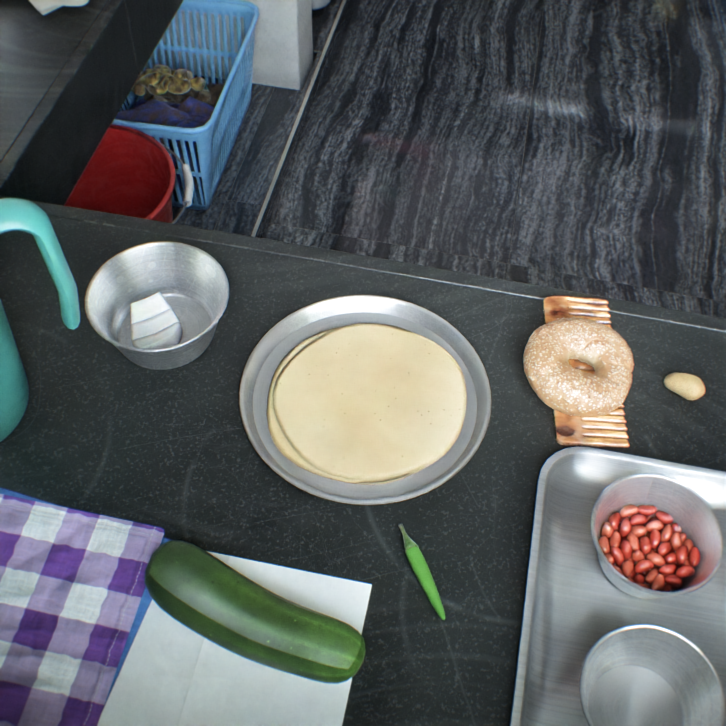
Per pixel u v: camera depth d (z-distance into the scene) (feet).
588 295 2.572
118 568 2.030
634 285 6.204
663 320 2.531
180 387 2.341
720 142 7.133
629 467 2.197
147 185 5.529
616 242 6.434
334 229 6.406
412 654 1.956
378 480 2.176
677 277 6.261
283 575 2.051
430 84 7.408
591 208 6.627
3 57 3.129
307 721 1.864
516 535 2.130
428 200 6.610
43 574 2.014
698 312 6.082
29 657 1.903
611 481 2.203
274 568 2.060
